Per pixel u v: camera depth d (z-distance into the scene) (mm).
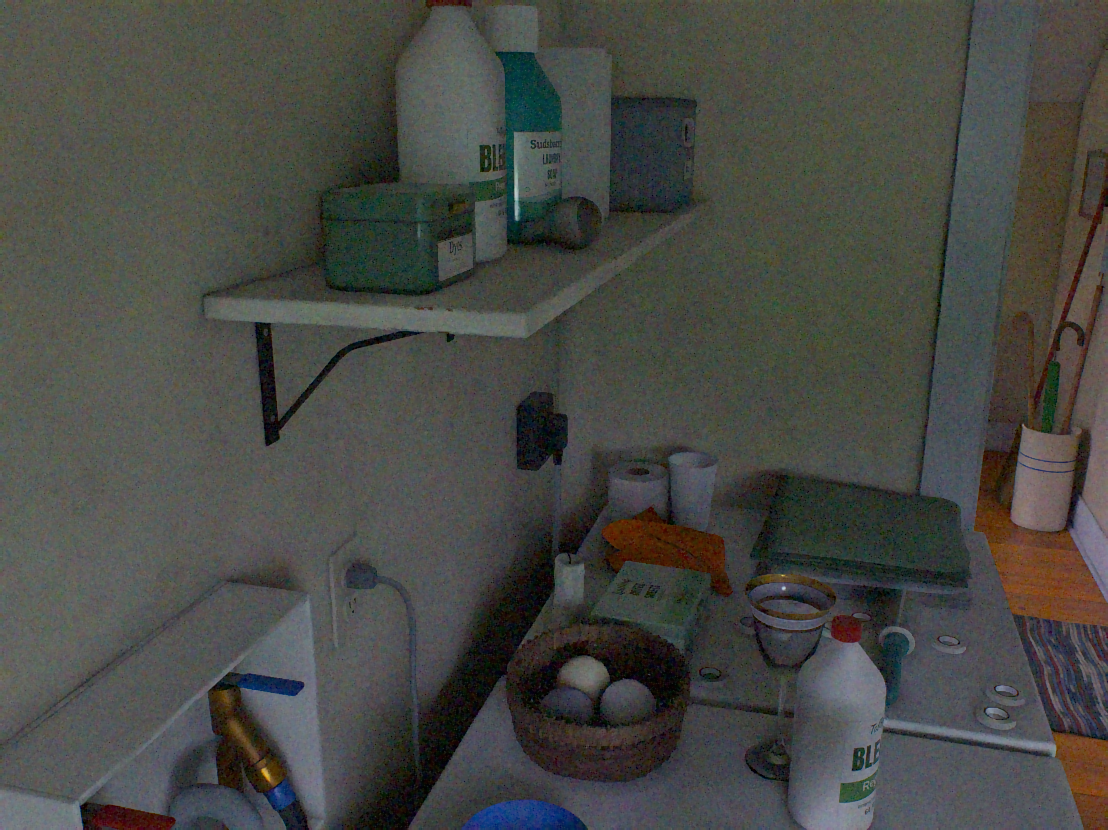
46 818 631
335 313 828
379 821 1322
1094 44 4343
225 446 912
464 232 919
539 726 1131
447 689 1538
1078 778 2619
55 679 726
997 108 1684
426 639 1436
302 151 1002
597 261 1057
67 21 689
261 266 946
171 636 822
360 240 853
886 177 1776
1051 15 4244
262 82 924
